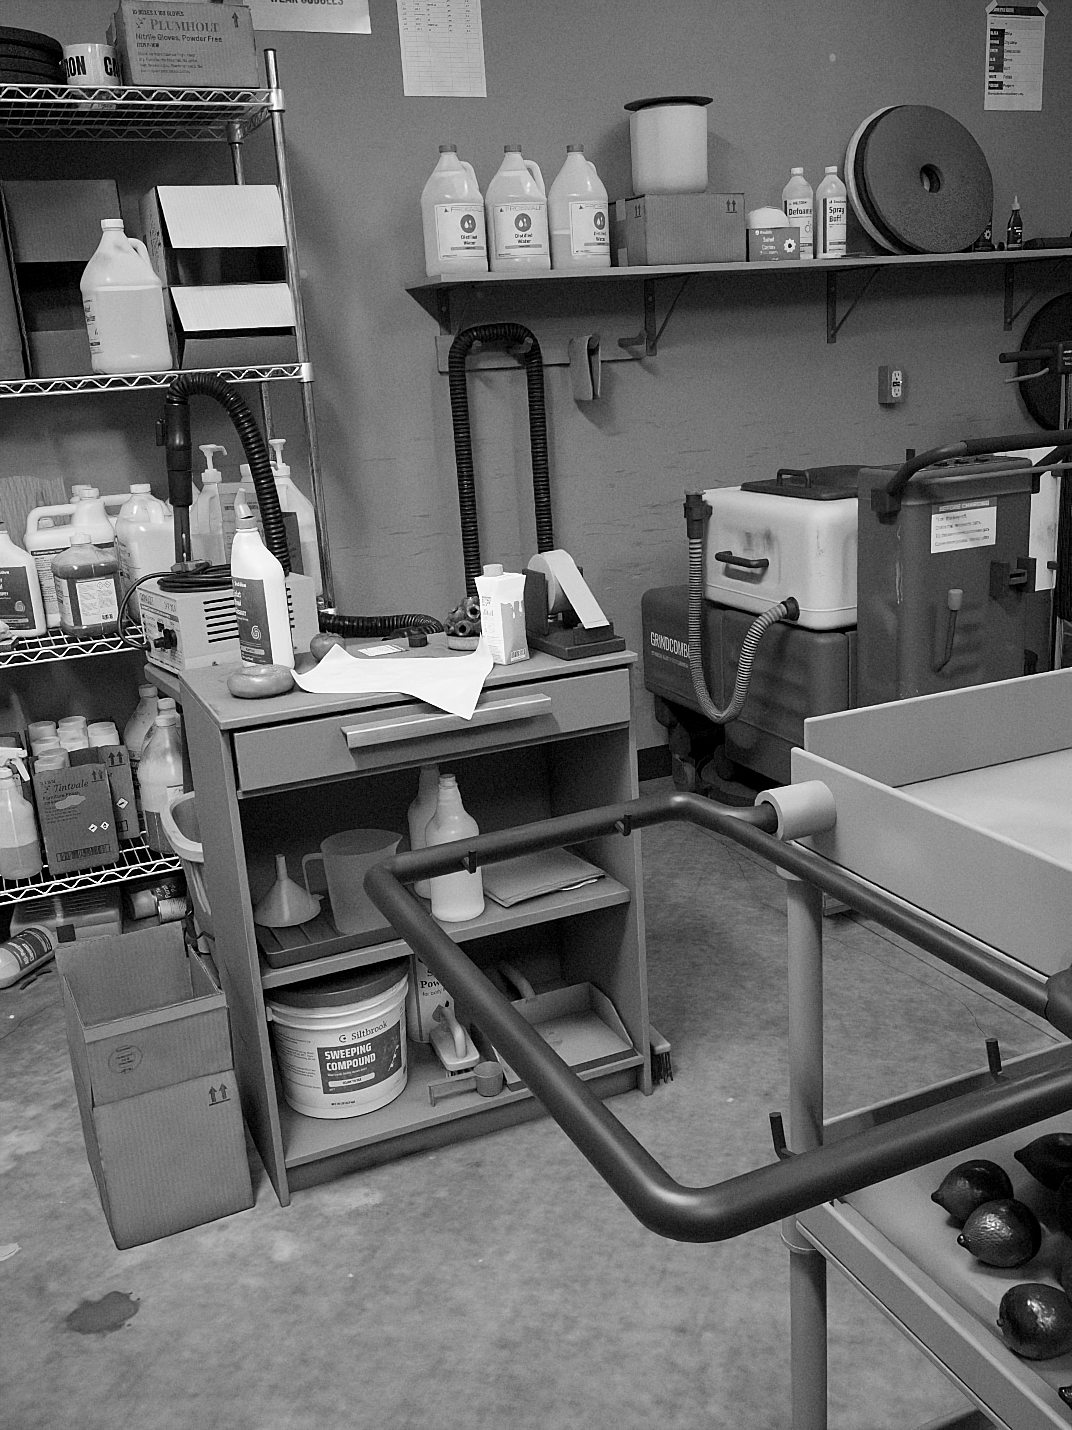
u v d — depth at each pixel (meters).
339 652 2.161
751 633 2.994
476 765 2.442
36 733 3.162
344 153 3.248
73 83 2.584
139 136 3.058
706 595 3.381
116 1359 1.799
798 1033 1.100
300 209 3.236
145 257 2.762
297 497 3.089
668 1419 1.642
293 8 3.127
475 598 2.214
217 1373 1.763
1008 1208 1.040
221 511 2.838
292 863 2.339
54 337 2.893
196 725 2.083
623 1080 2.351
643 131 3.363
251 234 2.802
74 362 2.921
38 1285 1.955
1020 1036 2.461
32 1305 1.914
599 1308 1.836
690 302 3.713
